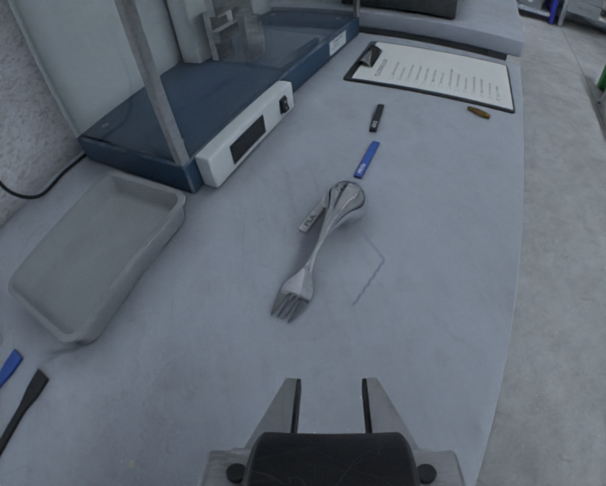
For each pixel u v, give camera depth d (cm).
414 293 31.8
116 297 31.3
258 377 27.7
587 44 297.4
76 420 25.0
